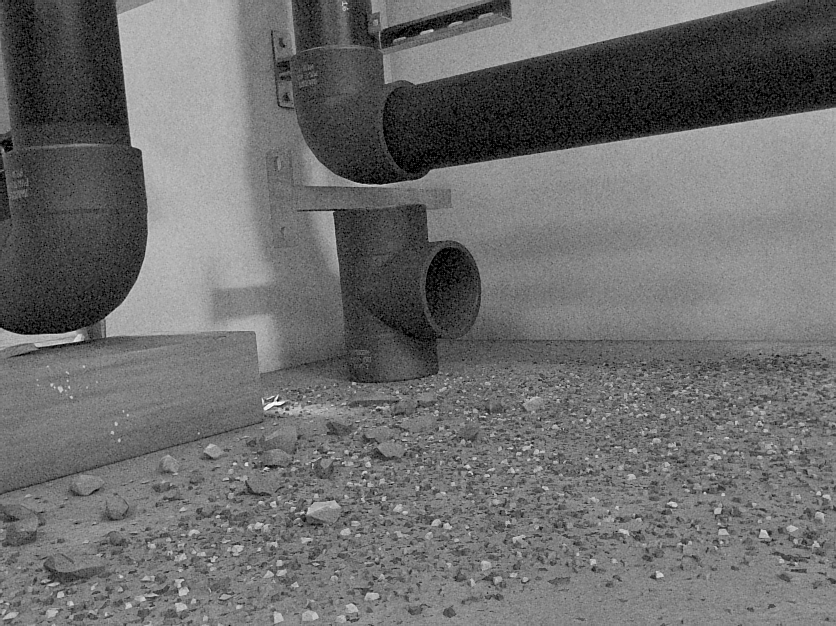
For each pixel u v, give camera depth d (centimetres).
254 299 129.0
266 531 53.7
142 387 78.8
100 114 80.4
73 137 78.9
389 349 110.3
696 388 89.2
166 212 116.4
